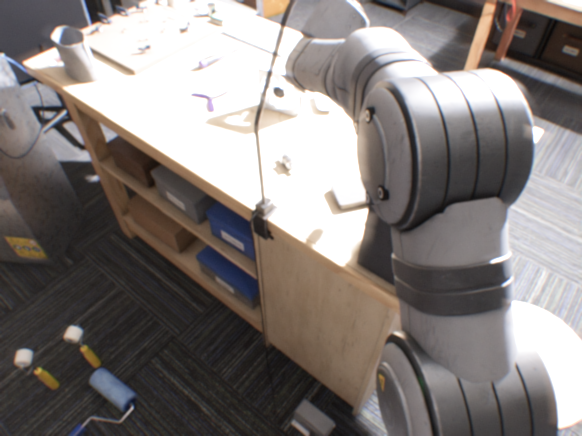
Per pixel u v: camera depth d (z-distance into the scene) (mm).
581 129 2549
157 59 1352
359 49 379
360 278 856
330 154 1089
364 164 312
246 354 1647
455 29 3337
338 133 1143
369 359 1170
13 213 1626
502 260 282
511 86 275
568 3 2011
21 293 1808
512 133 265
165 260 1923
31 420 1481
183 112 1198
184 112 1198
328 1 634
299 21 3395
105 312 1755
